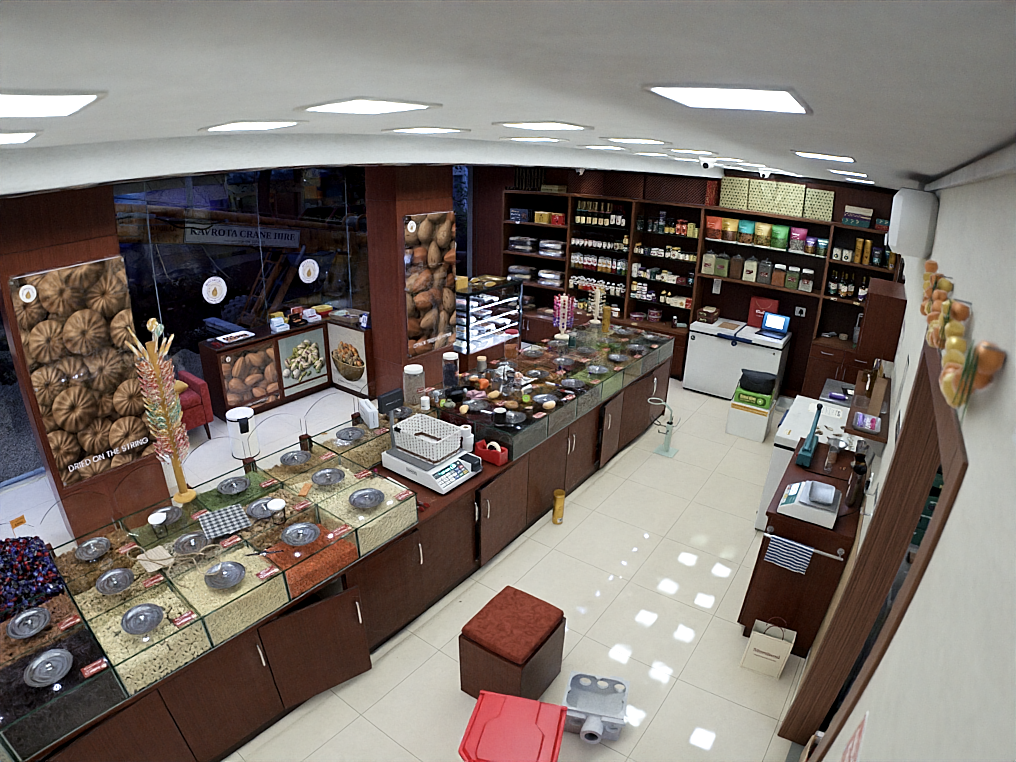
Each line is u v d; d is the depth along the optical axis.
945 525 0.798
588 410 4.475
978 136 0.780
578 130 1.952
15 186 1.250
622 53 0.612
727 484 4.789
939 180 1.852
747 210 6.128
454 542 3.368
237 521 2.621
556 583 3.611
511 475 3.699
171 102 0.869
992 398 0.703
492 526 3.628
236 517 2.652
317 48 0.581
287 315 6.094
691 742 2.449
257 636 2.263
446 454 3.417
